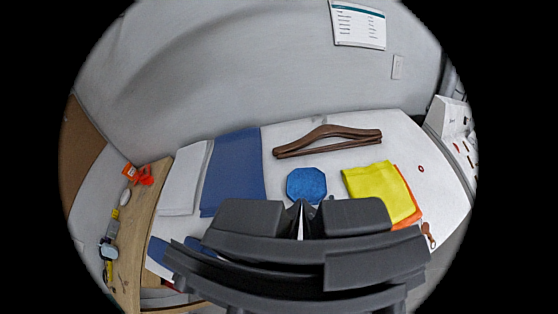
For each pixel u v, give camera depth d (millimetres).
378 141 331
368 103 441
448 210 114
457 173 143
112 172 494
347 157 343
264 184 358
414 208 167
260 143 463
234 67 351
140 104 378
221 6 180
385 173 257
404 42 177
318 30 249
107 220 371
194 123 507
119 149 553
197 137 568
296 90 425
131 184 581
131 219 384
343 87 401
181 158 521
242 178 362
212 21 216
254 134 477
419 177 220
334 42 272
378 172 268
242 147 451
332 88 410
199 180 424
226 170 400
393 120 385
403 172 252
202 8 171
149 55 239
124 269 209
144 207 413
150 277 269
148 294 373
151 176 538
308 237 53
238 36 269
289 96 444
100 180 386
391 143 324
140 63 247
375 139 344
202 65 328
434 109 224
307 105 472
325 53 310
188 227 317
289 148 384
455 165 154
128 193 491
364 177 274
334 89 412
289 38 280
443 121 191
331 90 417
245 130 489
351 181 279
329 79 383
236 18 221
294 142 394
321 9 188
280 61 343
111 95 283
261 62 344
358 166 314
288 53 320
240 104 462
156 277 296
